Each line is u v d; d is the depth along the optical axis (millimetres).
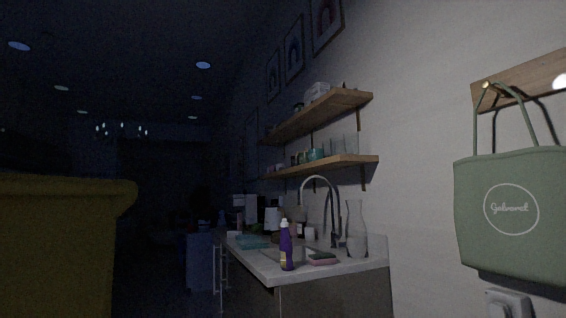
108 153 5712
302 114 1351
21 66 3375
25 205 1156
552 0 590
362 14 1229
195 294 3174
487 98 704
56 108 4948
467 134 769
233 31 2868
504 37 682
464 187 704
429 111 890
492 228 634
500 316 616
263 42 2681
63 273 1312
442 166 841
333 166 1243
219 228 2258
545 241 539
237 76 3833
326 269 930
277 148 2233
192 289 3265
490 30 714
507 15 676
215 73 3831
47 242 1243
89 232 1472
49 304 1235
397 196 1012
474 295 738
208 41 3034
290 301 862
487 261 638
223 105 4953
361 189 1210
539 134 611
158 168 8374
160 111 5391
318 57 1612
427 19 902
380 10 1118
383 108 1091
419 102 928
